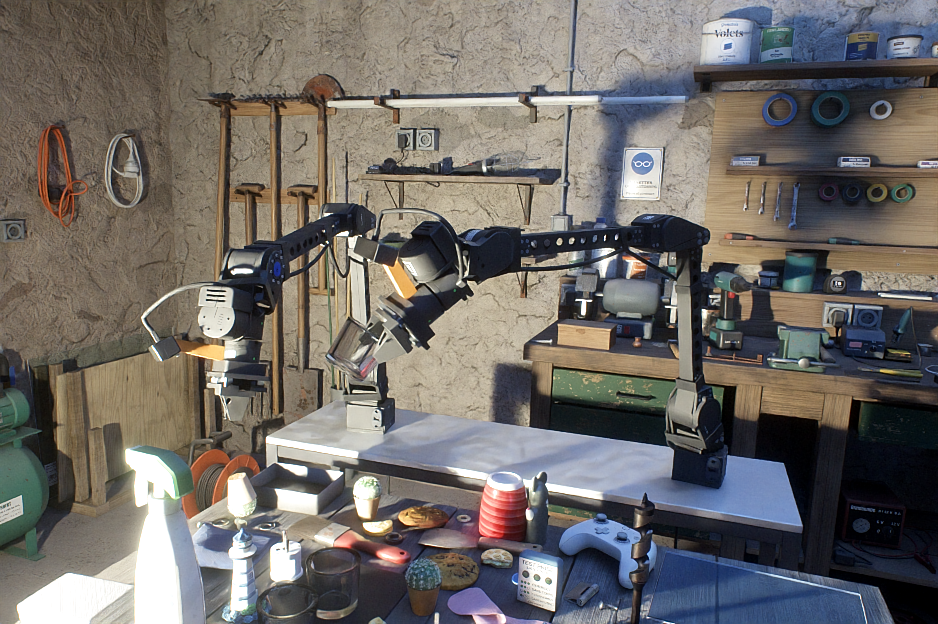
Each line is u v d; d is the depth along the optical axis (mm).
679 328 1357
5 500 2302
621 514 1347
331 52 3067
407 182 3033
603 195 2761
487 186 2920
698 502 1320
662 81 2628
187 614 784
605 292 2398
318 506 1210
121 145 3156
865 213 2421
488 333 3012
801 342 1893
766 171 2444
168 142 3425
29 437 2842
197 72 3336
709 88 2547
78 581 902
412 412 1817
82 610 840
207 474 2624
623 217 2740
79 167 2956
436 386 3129
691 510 1298
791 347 1897
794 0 2437
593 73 2710
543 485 1121
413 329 947
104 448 3004
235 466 2619
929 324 2289
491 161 2799
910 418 1911
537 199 2867
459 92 2902
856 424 2038
